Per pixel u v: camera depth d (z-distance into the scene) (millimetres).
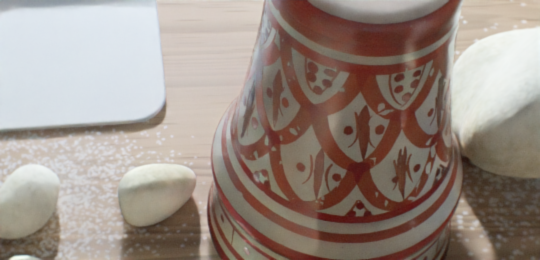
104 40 447
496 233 407
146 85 436
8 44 443
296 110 329
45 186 394
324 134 329
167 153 420
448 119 350
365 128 326
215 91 440
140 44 447
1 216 387
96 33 448
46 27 449
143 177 395
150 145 422
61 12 453
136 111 428
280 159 343
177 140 424
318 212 348
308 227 352
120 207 398
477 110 391
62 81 434
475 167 425
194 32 458
